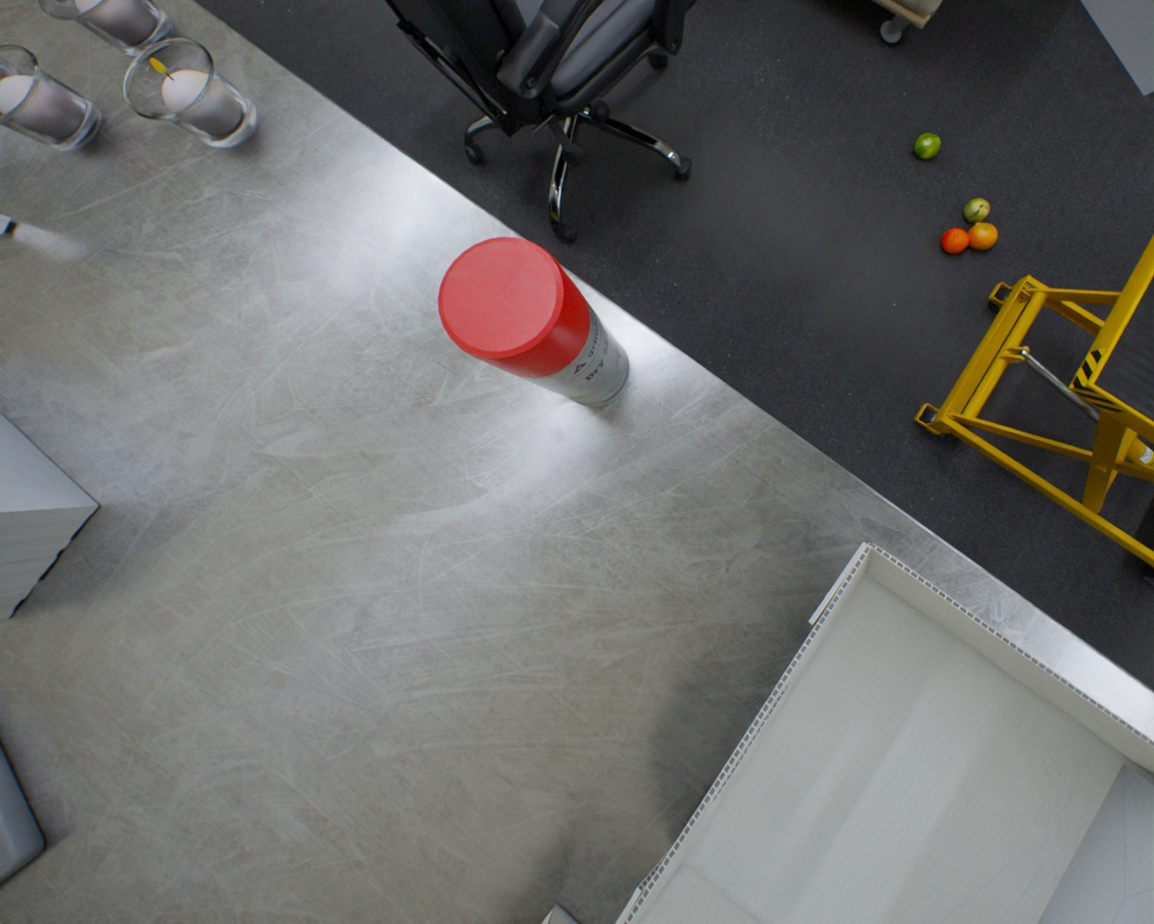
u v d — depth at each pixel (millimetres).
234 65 491
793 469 415
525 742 381
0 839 355
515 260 237
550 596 400
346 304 445
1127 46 1352
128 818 374
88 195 468
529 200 1330
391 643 395
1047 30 1404
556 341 243
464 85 1395
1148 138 1341
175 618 400
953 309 1263
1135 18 1306
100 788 377
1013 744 373
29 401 433
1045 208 1308
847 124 1358
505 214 1324
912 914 354
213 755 381
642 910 280
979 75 1380
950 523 1172
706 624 394
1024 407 1217
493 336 231
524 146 1359
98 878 366
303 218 460
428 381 432
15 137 481
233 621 399
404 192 463
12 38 502
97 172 472
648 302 1276
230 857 368
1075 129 1348
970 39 1401
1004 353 1072
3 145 480
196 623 399
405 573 404
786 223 1309
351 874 366
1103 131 1346
